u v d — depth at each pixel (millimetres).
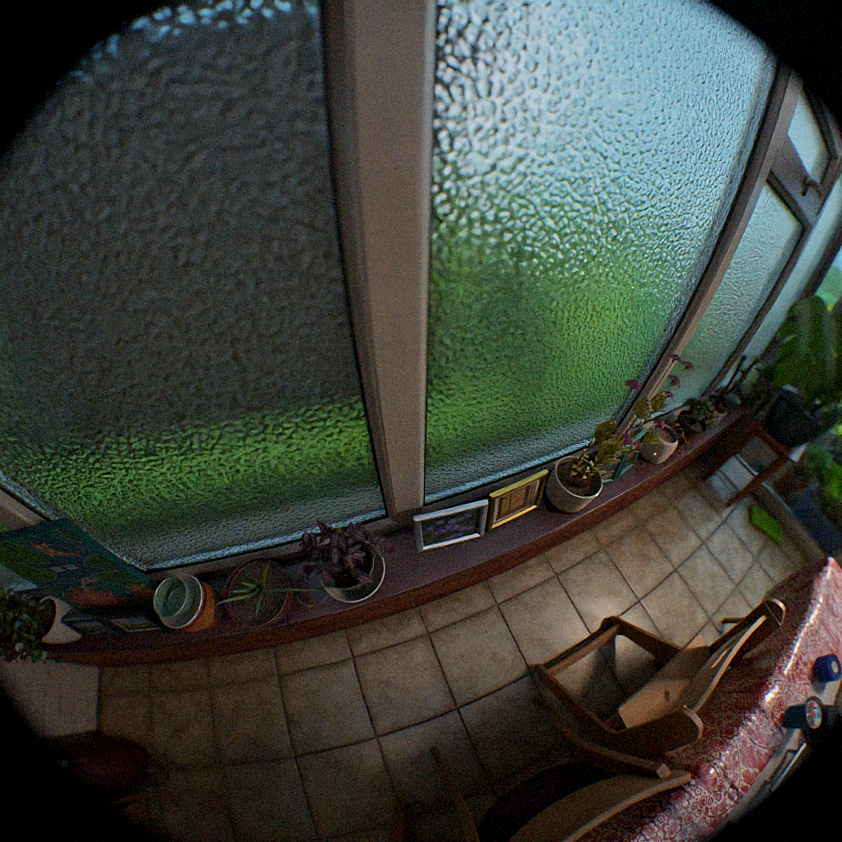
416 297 328
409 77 160
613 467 862
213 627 533
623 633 954
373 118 180
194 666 817
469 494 804
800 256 608
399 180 228
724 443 1683
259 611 531
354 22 115
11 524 255
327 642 987
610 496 855
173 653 684
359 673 909
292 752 659
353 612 815
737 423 1560
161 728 597
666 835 157
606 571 1215
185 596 485
